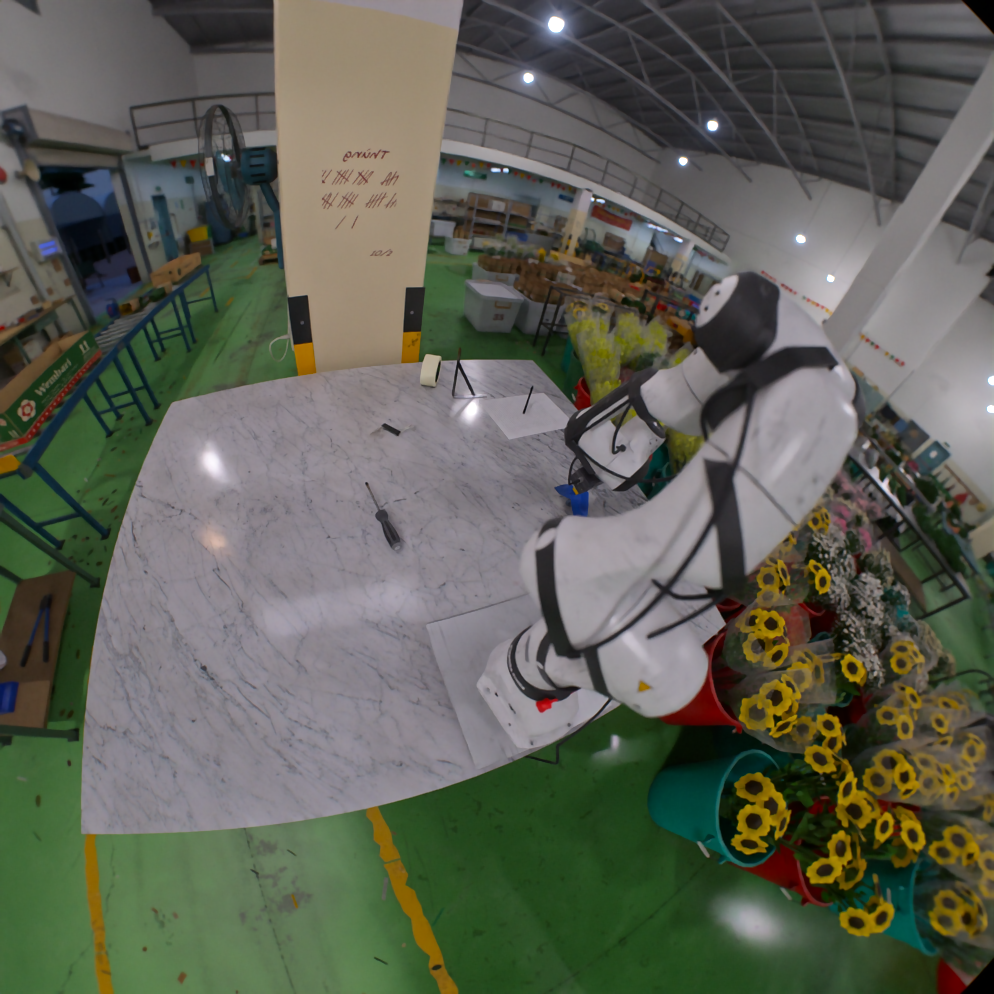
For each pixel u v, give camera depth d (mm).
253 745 392
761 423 174
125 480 1524
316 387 1039
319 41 317
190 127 4511
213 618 515
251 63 4178
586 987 416
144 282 4651
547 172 6303
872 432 3902
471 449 950
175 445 771
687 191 10475
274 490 744
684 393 366
